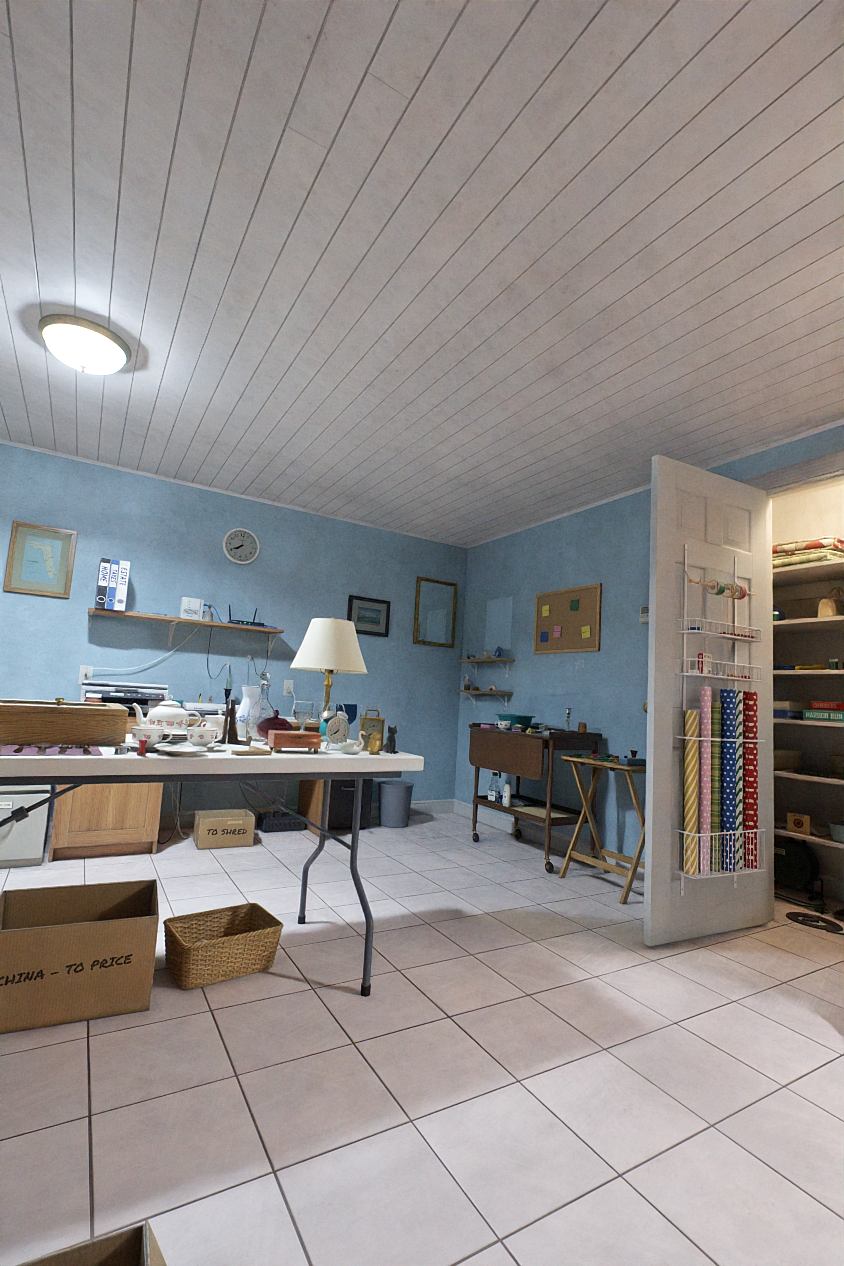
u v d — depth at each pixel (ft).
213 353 7.655
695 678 8.140
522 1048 5.099
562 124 4.363
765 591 8.992
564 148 4.548
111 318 7.048
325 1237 3.220
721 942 7.782
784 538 11.420
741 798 8.049
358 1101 4.309
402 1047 5.006
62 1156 3.653
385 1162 3.763
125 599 11.040
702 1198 3.635
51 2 3.775
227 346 7.479
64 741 5.293
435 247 5.629
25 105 4.470
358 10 3.714
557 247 5.536
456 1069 4.753
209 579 12.758
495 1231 3.322
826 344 6.709
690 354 7.061
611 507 11.986
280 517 13.681
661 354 7.089
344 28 3.819
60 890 5.995
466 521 14.173
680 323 6.506
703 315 6.353
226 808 12.647
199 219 5.463
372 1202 3.460
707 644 8.293
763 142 4.405
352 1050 4.921
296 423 9.524
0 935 4.881
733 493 8.800
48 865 9.214
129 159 4.879
